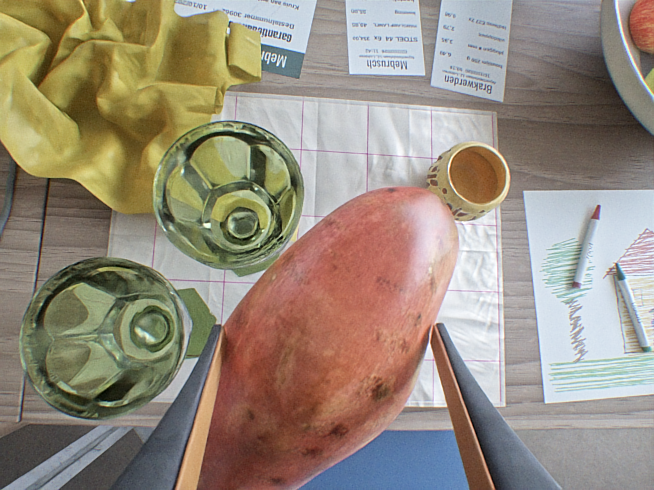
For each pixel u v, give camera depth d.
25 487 0.506
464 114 0.457
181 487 0.116
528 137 0.461
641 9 0.438
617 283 0.445
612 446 1.174
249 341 0.163
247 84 0.441
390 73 0.457
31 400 0.378
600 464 1.163
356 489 0.670
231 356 0.171
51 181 0.409
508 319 0.429
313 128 0.439
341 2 0.465
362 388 0.157
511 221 0.445
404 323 0.160
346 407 0.159
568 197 0.454
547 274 0.439
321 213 0.427
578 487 1.148
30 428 1.049
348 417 0.162
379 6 0.468
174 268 0.406
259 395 0.158
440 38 0.469
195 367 0.152
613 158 0.467
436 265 0.167
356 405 0.160
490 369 0.419
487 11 0.480
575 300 0.438
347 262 0.159
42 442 1.047
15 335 0.385
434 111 0.454
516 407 0.417
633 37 0.458
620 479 1.162
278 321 0.157
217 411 0.173
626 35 0.465
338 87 0.450
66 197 0.408
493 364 0.420
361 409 0.162
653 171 0.469
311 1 0.462
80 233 0.404
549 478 0.115
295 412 0.155
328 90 0.448
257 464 0.170
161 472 0.117
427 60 0.464
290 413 0.155
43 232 0.402
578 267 0.438
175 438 0.127
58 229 0.403
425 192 0.179
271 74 0.445
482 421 0.131
